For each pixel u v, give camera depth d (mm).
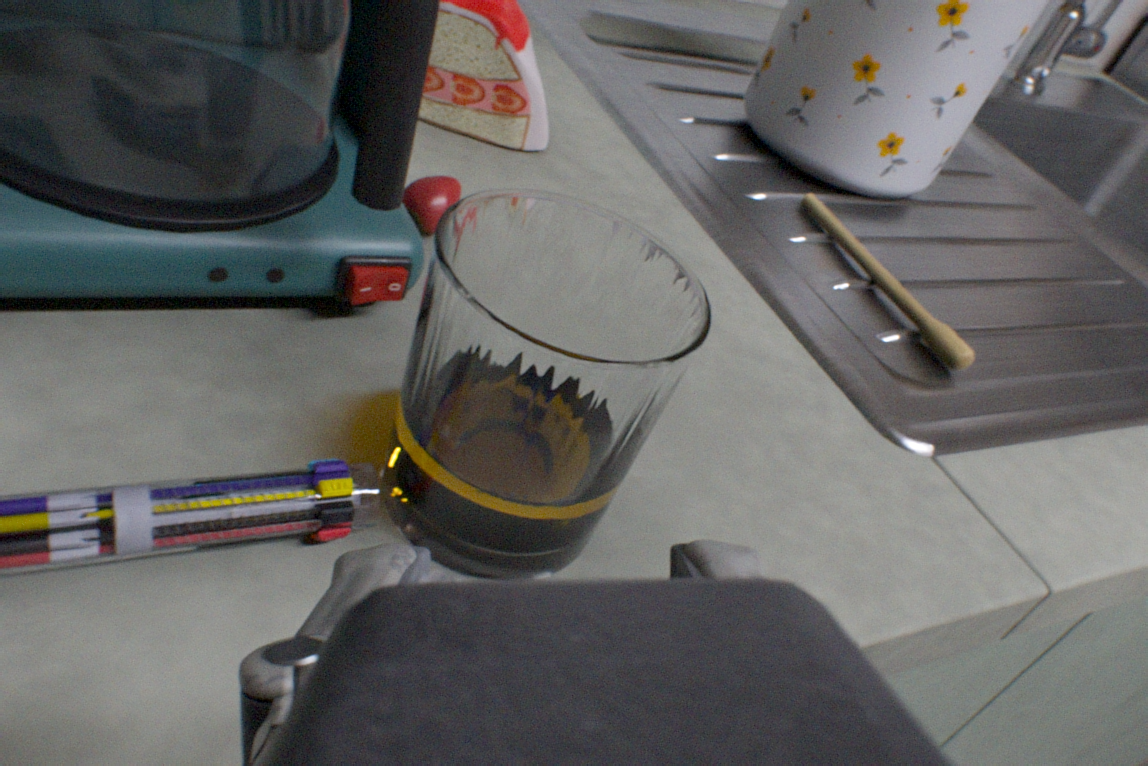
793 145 612
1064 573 392
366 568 131
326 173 351
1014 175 766
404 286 346
